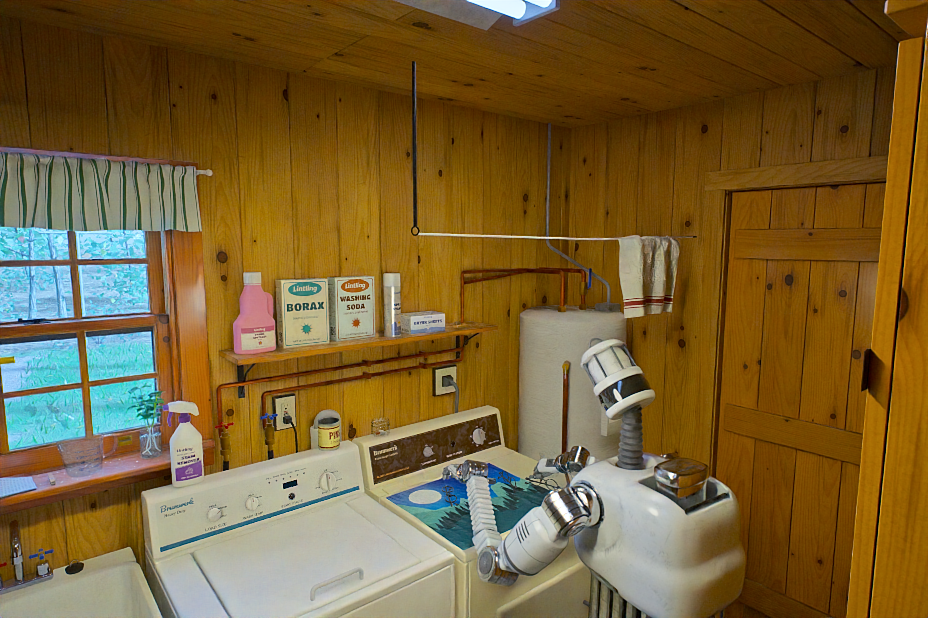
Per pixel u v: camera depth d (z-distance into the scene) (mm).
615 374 1462
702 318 2452
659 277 2257
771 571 2351
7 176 1450
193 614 1366
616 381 1458
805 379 2195
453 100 2366
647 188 2627
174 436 1675
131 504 1781
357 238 2205
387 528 1775
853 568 638
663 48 1720
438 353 2465
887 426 608
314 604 1399
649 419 2713
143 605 1535
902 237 581
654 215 2610
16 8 1431
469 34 1606
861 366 2047
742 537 2435
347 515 1850
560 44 1688
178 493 1664
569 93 2250
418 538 1716
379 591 1468
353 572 1481
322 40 1656
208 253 1857
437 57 1810
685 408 2564
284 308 1926
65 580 1593
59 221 1562
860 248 2007
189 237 1798
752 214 2301
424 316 2259
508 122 2657
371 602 1459
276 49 1735
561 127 2896
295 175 2021
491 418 2453
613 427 2436
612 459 1540
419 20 1504
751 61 1845
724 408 2454
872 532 621
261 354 1834
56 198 1551
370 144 2202
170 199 1690
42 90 1543
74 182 1553
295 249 2047
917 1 546
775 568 2338
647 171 2621
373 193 2231
